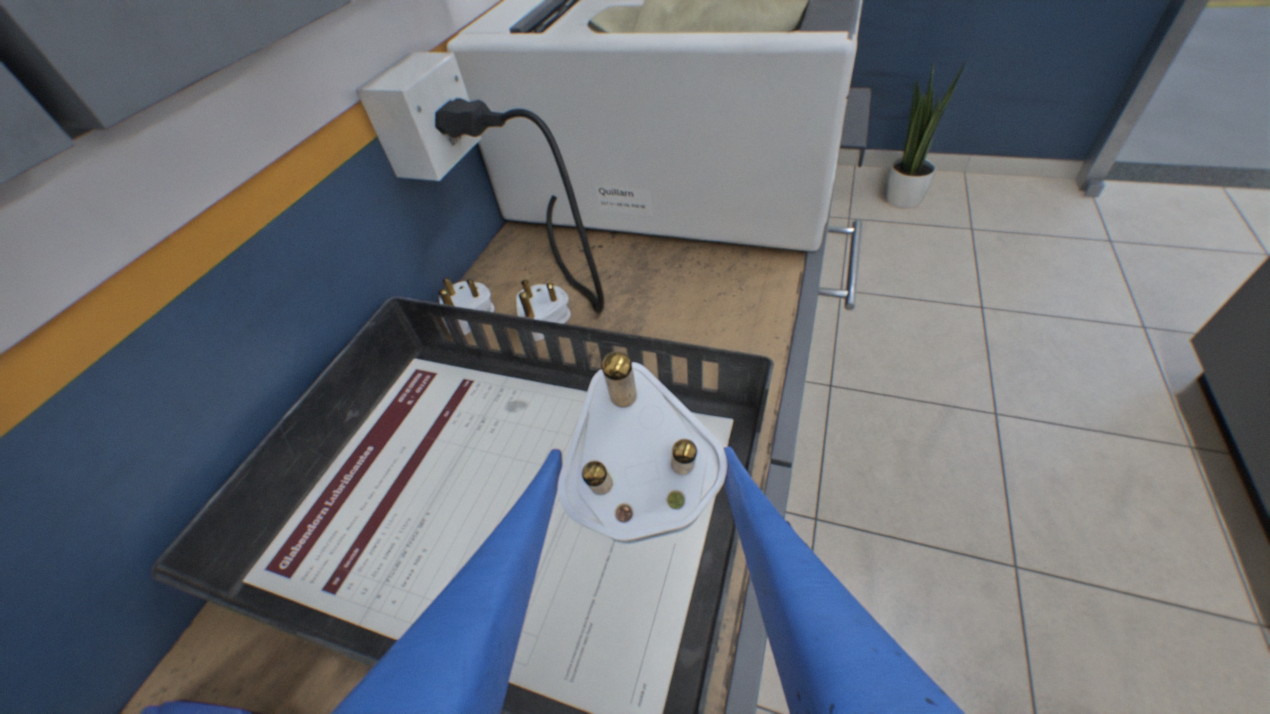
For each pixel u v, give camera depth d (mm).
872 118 2104
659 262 568
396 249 489
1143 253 1736
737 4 501
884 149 2175
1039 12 1721
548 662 320
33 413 271
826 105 434
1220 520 1170
